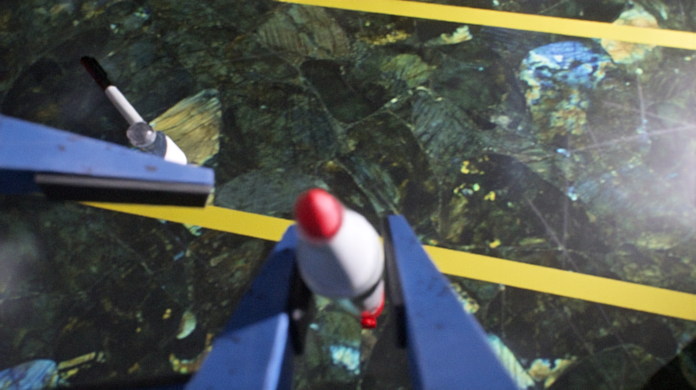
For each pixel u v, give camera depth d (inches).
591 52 16.97
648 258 13.84
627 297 13.40
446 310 2.67
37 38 18.19
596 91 16.28
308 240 2.10
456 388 2.12
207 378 2.33
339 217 2.13
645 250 13.94
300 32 17.84
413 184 15.09
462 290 13.65
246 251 14.37
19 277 14.29
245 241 14.50
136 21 18.36
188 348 13.26
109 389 2.71
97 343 13.41
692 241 14.00
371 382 12.73
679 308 13.22
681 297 13.34
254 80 17.00
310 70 17.09
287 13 18.25
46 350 13.38
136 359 13.19
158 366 13.09
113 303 13.86
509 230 14.34
